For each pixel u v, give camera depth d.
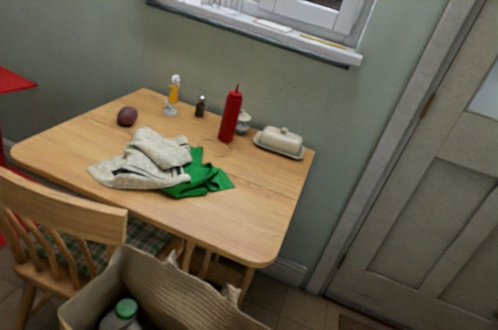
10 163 1.987
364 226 1.481
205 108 1.470
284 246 1.658
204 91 1.437
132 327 0.701
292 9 1.258
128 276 0.720
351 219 1.464
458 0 1.034
